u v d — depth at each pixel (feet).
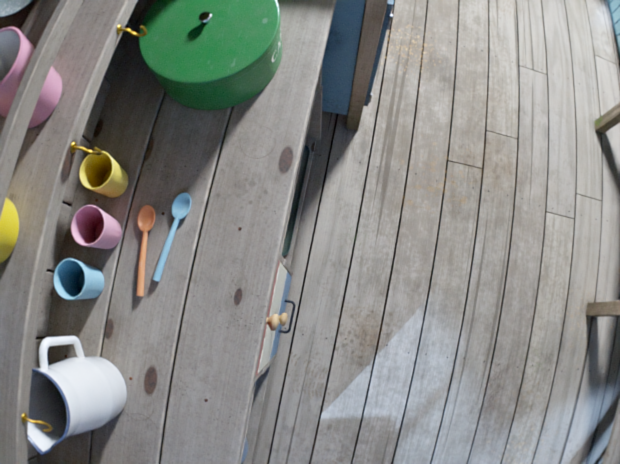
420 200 5.073
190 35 2.069
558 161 5.173
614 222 5.045
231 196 2.283
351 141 5.183
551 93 5.334
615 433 3.664
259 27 2.078
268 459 4.694
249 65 2.048
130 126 2.349
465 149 5.179
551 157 5.180
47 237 1.241
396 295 4.900
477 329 4.837
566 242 5.000
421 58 5.499
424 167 5.138
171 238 2.214
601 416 4.627
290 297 4.893
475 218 5.044
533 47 5.454
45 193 1.234
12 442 1.099
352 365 4.774
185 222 2.261
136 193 2.286
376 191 5.087
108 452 2.053
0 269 1.194
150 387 2.121
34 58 0.987
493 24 5.502
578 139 5.227
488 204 5.072
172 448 2.068
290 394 4.720
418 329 4.839
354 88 4.188
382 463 4.586
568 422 4.627
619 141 5.238
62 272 2.026
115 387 1.971
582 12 5.608
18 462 1.093
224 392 2.123
